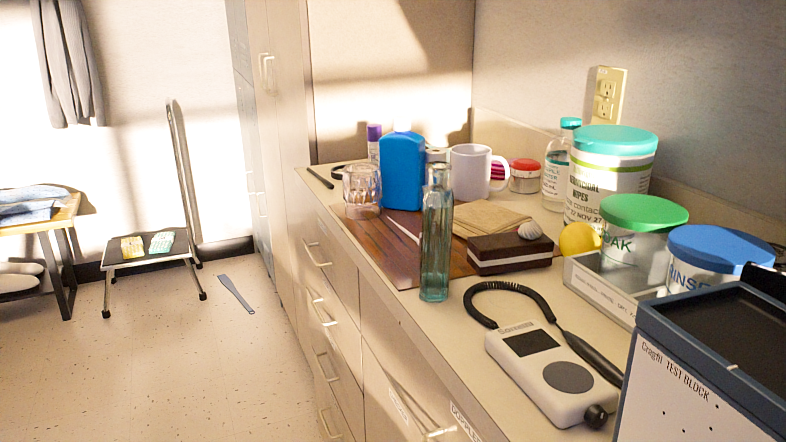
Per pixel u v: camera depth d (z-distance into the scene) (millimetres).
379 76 1383
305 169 1322
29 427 1814
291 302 2058
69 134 2418
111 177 2545
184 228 2757
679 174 921
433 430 722
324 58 1316
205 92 2563
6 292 2293
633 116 992
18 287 2302
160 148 2578
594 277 751
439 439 738
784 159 759
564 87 1150
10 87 2277
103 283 2663
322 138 1386
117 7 2314
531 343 644
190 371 2062
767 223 773
